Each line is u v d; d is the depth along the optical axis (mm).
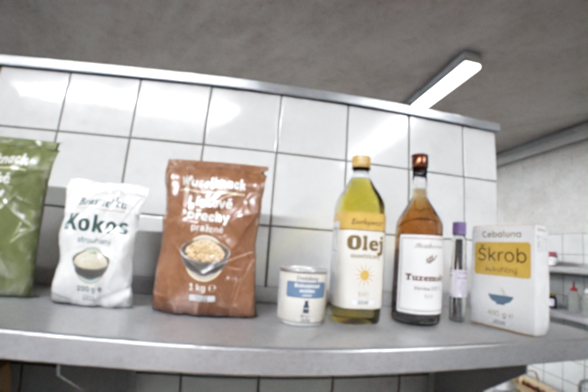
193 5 1218
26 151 421
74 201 429
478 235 503
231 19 1299
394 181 654
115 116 573
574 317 1670
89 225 415
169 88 599
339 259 466
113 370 452
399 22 1240
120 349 295
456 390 538
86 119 563
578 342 390
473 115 2034
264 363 318
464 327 452
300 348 331
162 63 1678
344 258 459
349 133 651
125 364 294
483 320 471
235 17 1285
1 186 397
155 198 567
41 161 426
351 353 335
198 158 591
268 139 619
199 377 539
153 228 560
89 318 352
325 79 1771
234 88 619
